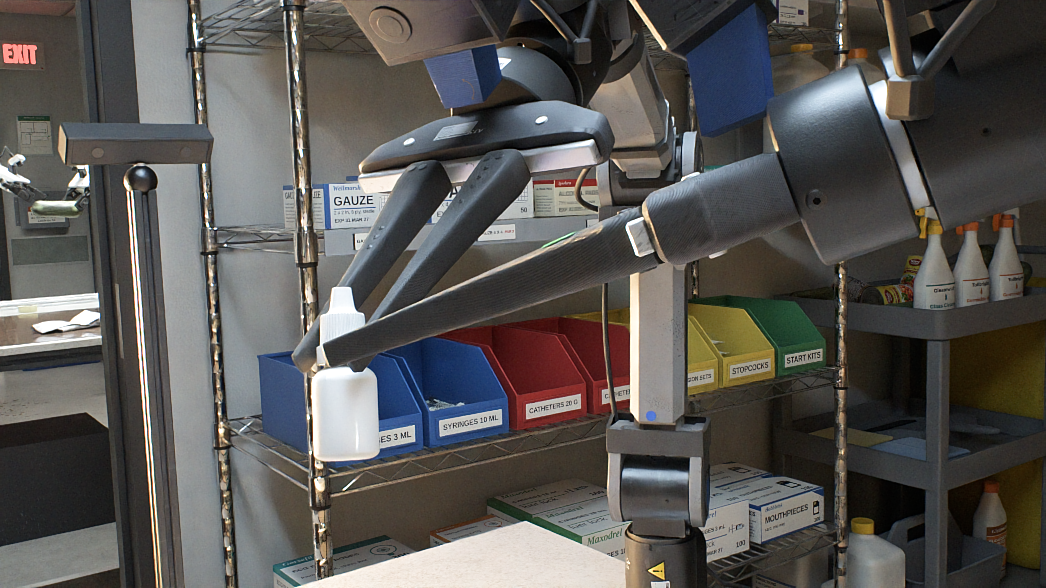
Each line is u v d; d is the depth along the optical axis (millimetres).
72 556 2672
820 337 1955
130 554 1648
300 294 1293
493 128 457
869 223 289
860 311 2219
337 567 1596
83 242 7466
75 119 7380
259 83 1687
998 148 269
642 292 865
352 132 1792
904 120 282
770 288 2477
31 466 2799
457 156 463
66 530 2865
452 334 1761
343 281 406
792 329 2012
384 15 433
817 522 1999
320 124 1756
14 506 2780
